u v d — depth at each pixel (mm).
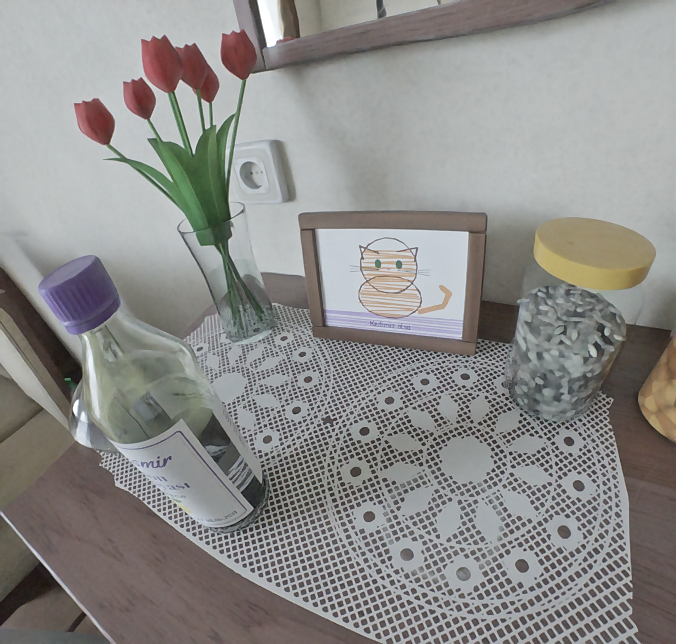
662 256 292
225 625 199
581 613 174
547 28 232
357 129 356
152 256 689
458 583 198
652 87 228
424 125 323
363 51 298
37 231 899
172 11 343
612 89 237
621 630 167
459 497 244
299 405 340
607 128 253
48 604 910
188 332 469
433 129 322
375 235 330
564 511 218
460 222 291
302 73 336
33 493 298
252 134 412
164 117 447
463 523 229
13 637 357
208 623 200
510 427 280
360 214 321
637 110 239
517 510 226
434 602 193
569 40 231
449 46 267
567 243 208
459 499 243
